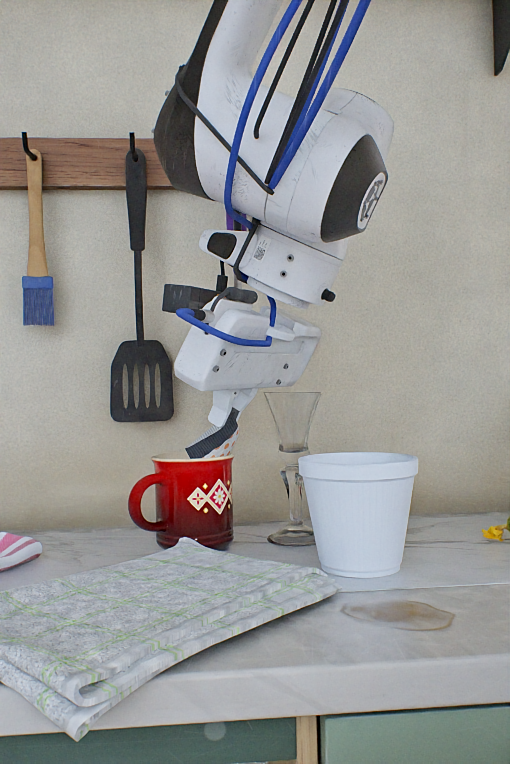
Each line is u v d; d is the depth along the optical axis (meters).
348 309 0.878
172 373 0.858
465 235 0.892
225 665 0.412
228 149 0.503
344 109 0.545
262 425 0.867
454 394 0.889
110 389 0.828
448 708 0.421
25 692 0.378
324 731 0.415
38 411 0.844
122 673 0.382
